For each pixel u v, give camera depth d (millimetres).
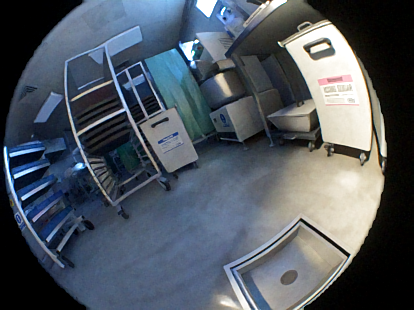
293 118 553
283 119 640
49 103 1144
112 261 355
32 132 1013
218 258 296
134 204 1023
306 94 741
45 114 1231
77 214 1501
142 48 2048
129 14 738
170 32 1837
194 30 1567
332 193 224
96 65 1622
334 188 230
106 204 1255
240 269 242
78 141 629
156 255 385
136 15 852
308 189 339
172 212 686
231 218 457
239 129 1014
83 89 2040
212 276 231
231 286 171
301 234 250
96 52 1194
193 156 1167
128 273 281
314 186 325
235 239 346
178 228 529
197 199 716
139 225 660
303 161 501
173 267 306
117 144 1125
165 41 2153
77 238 614
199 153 1757
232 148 1305
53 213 644
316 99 319
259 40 494
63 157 4596
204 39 823
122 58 2016
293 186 413
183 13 1228
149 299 150
